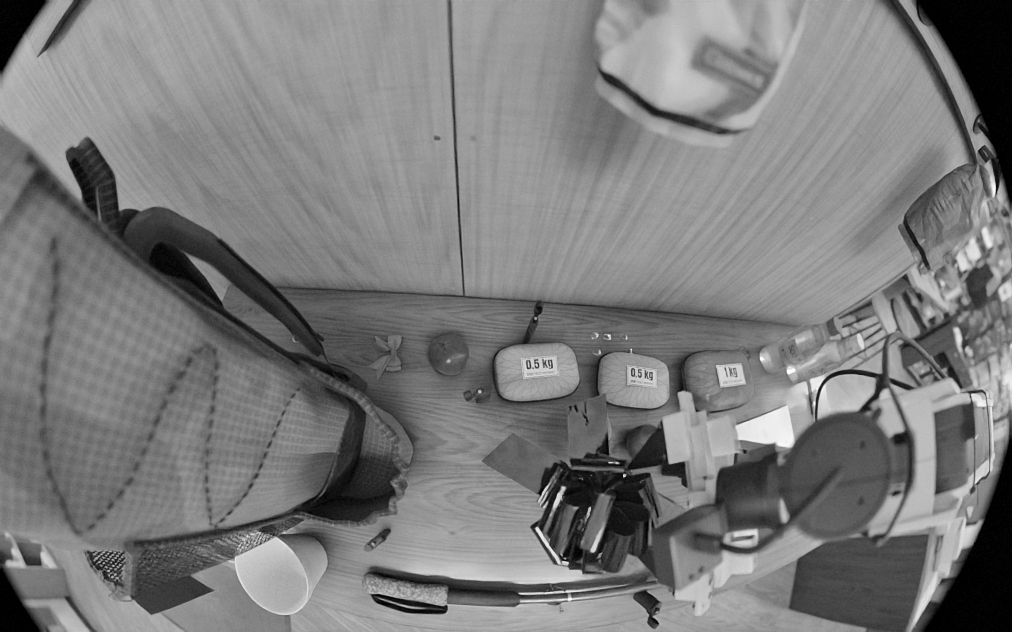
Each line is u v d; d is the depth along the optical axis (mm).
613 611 332
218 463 142
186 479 115
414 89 218
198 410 126
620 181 295
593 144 258
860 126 121
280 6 128
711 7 62
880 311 733
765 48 65
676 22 76
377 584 333
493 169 301
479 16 157
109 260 66
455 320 538
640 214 336
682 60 89
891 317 724
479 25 164
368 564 367
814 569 643
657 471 432
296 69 185
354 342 517
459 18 159
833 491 65
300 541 327
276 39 154
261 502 192
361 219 381
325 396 301
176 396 110
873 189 170
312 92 210
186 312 116
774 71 72
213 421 139
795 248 322
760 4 50
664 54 92
